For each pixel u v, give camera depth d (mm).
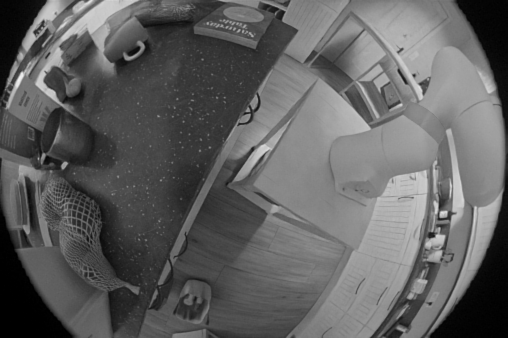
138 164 207
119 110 215
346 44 1417
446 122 80
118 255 155
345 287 815
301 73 1575
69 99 173
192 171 227
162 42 270
